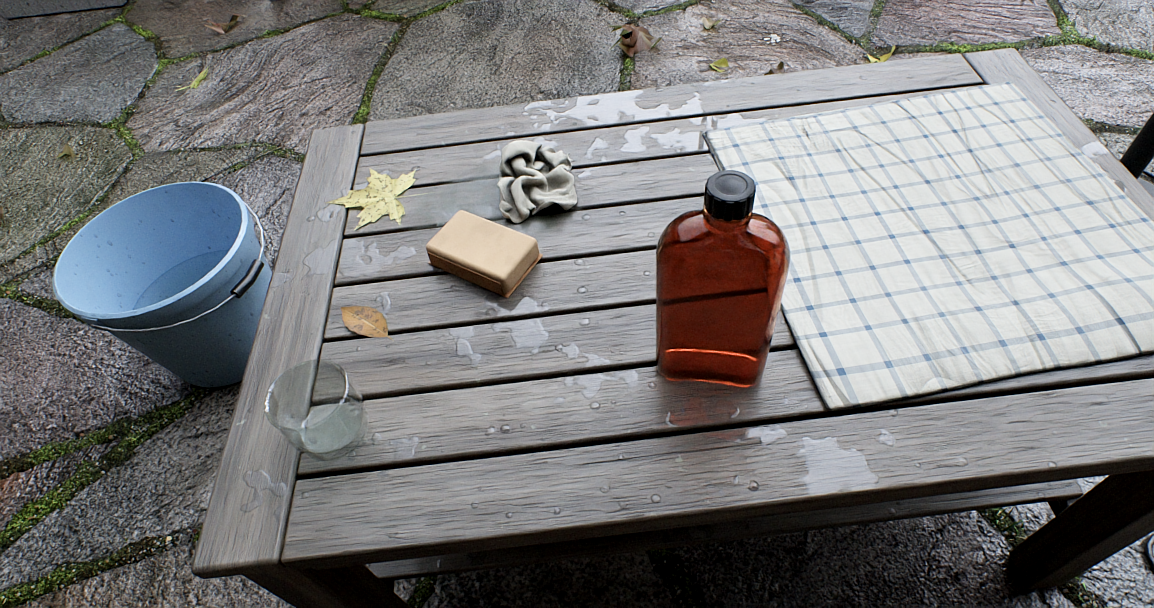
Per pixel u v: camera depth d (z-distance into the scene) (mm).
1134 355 561
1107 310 582
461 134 824
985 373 558
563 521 510
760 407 559
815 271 642
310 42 1903
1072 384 557
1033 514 936
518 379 598
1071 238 645
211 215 1169
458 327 636
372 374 608
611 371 593
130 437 1112
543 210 729
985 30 1697
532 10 1921
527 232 708
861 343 581
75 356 1241
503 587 926
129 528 1020
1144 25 1659
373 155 817
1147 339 565
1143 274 605
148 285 1181
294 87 1761
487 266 644
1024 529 924
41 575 983
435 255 668
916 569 904
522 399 581
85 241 1073
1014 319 585
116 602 950
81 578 974
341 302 666
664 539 788
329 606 643
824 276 638
